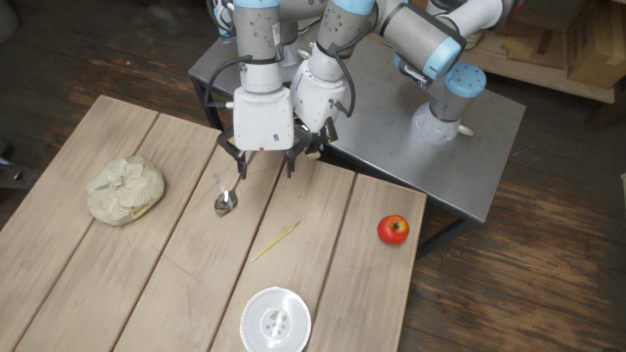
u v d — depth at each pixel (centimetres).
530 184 172.8
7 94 185.4
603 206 169.0
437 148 93.0
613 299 150.5
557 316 146.8
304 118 63.1
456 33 49.3
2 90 186.4
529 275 153.7
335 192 81.3
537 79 176.0
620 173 177.1
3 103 182.9
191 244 75.0
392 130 95.0
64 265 72.5
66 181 80.2
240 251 74.7
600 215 167.0
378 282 72.9
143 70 195.2
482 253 157.2
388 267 74.3
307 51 99.0
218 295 70.8
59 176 80.7
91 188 73.6
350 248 75.8
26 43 200.8
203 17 214.3
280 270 73.3
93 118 87.7
